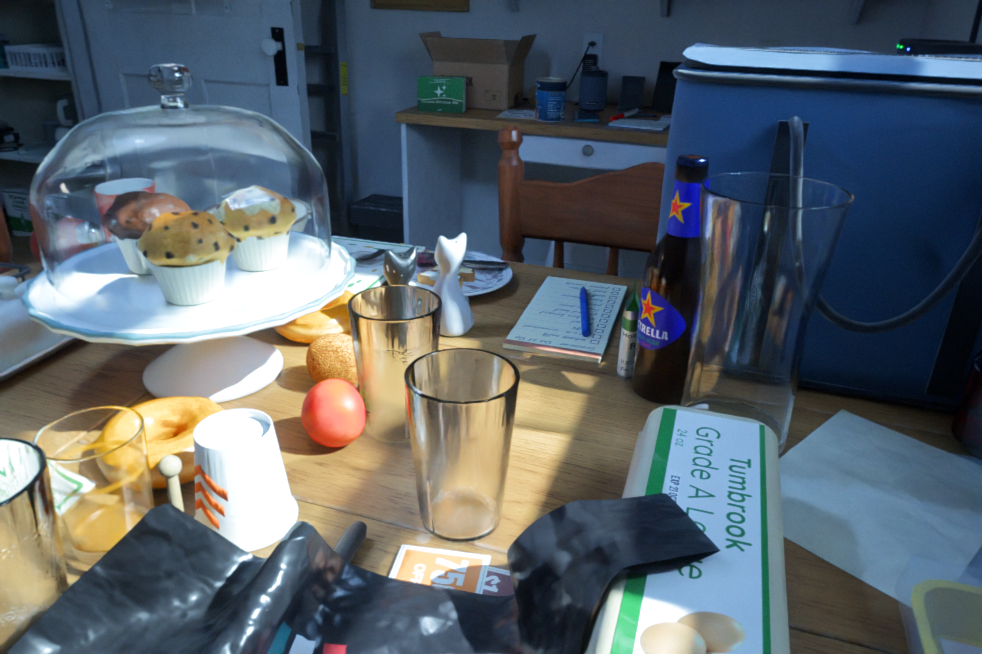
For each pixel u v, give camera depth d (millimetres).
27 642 391
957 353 656
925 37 2027
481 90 2273
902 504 559
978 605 437
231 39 2355
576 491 568
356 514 540
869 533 530
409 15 2581
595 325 835
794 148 605
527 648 415
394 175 2844
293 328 770
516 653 417
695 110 655
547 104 2087
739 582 388
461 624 438
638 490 459
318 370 678
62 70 2899
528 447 621
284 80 2340
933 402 684
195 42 2408
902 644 441
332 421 583
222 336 571
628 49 2388
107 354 757
